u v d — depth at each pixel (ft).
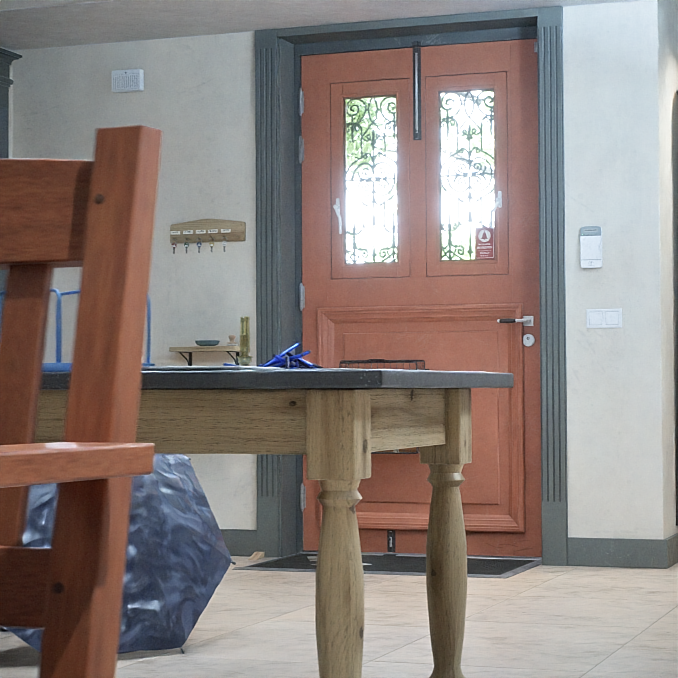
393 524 25.911
